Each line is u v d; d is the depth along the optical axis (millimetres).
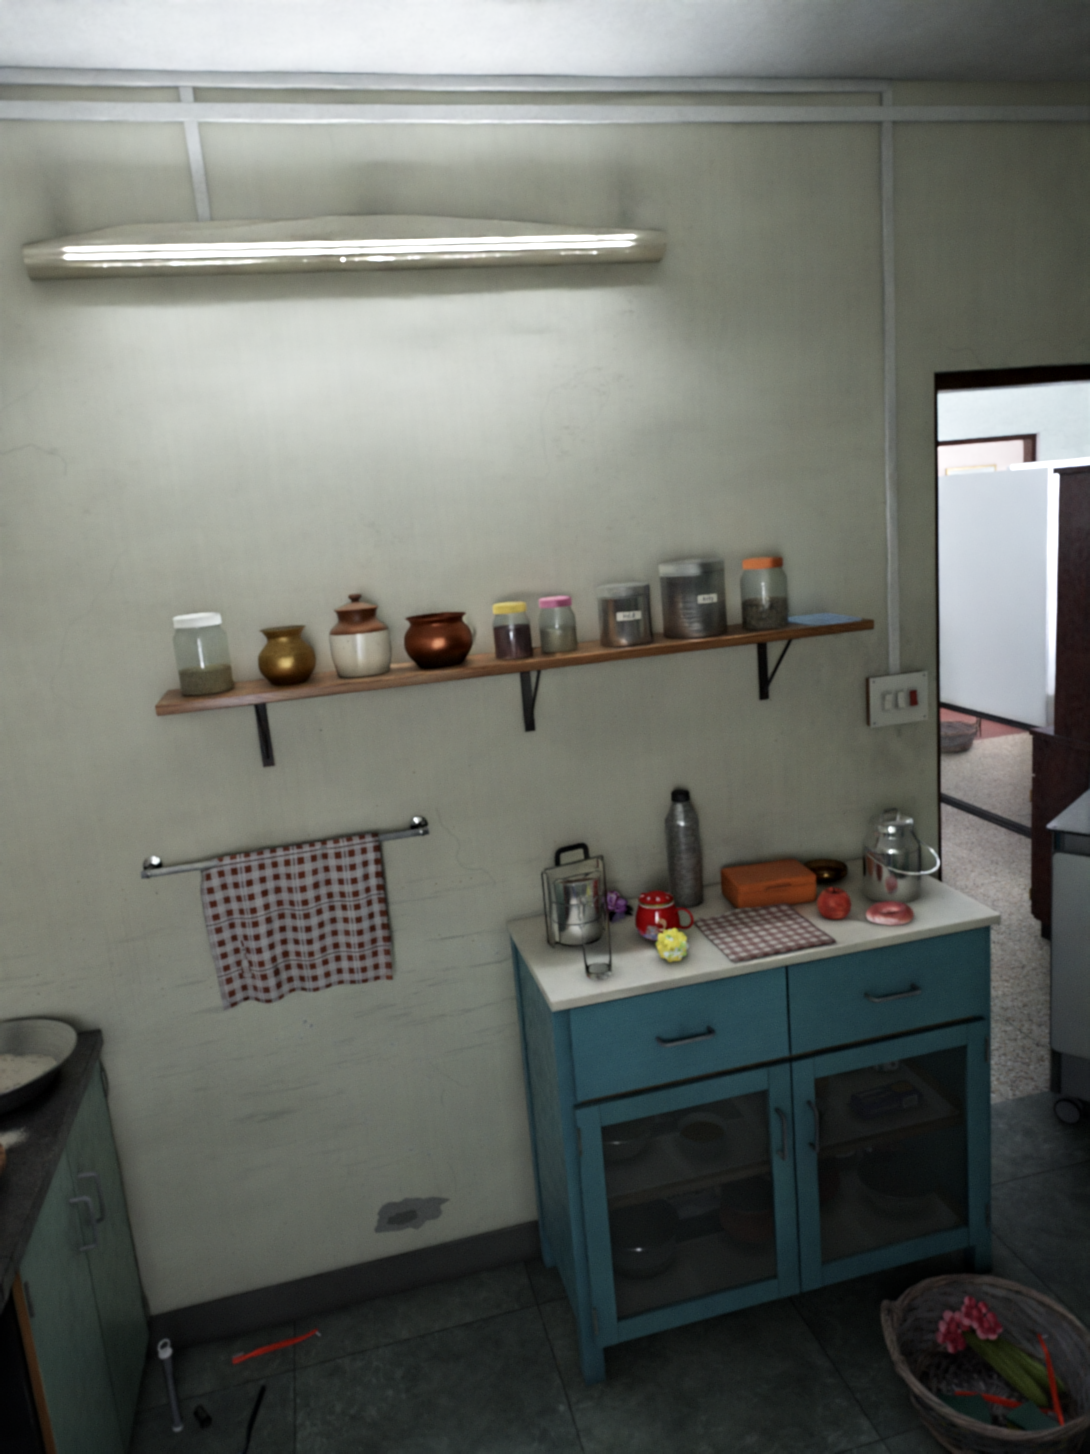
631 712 2384
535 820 2373
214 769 2176
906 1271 2422
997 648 4694
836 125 2259
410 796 2291
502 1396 2175
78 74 1888
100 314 1976
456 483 2195
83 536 2036
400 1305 2451
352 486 2144
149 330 2001
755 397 2323
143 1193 2301
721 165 2214
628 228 2189
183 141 1959
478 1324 2373
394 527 2179
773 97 2215
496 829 2354
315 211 2035
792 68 2159
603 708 2365
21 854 2113
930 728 2587
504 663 2086
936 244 2364
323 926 2217
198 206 1974
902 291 2364
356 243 1996
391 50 1920
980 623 4788
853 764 2552
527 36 1910
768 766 2495
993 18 2012
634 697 2379
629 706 2380
